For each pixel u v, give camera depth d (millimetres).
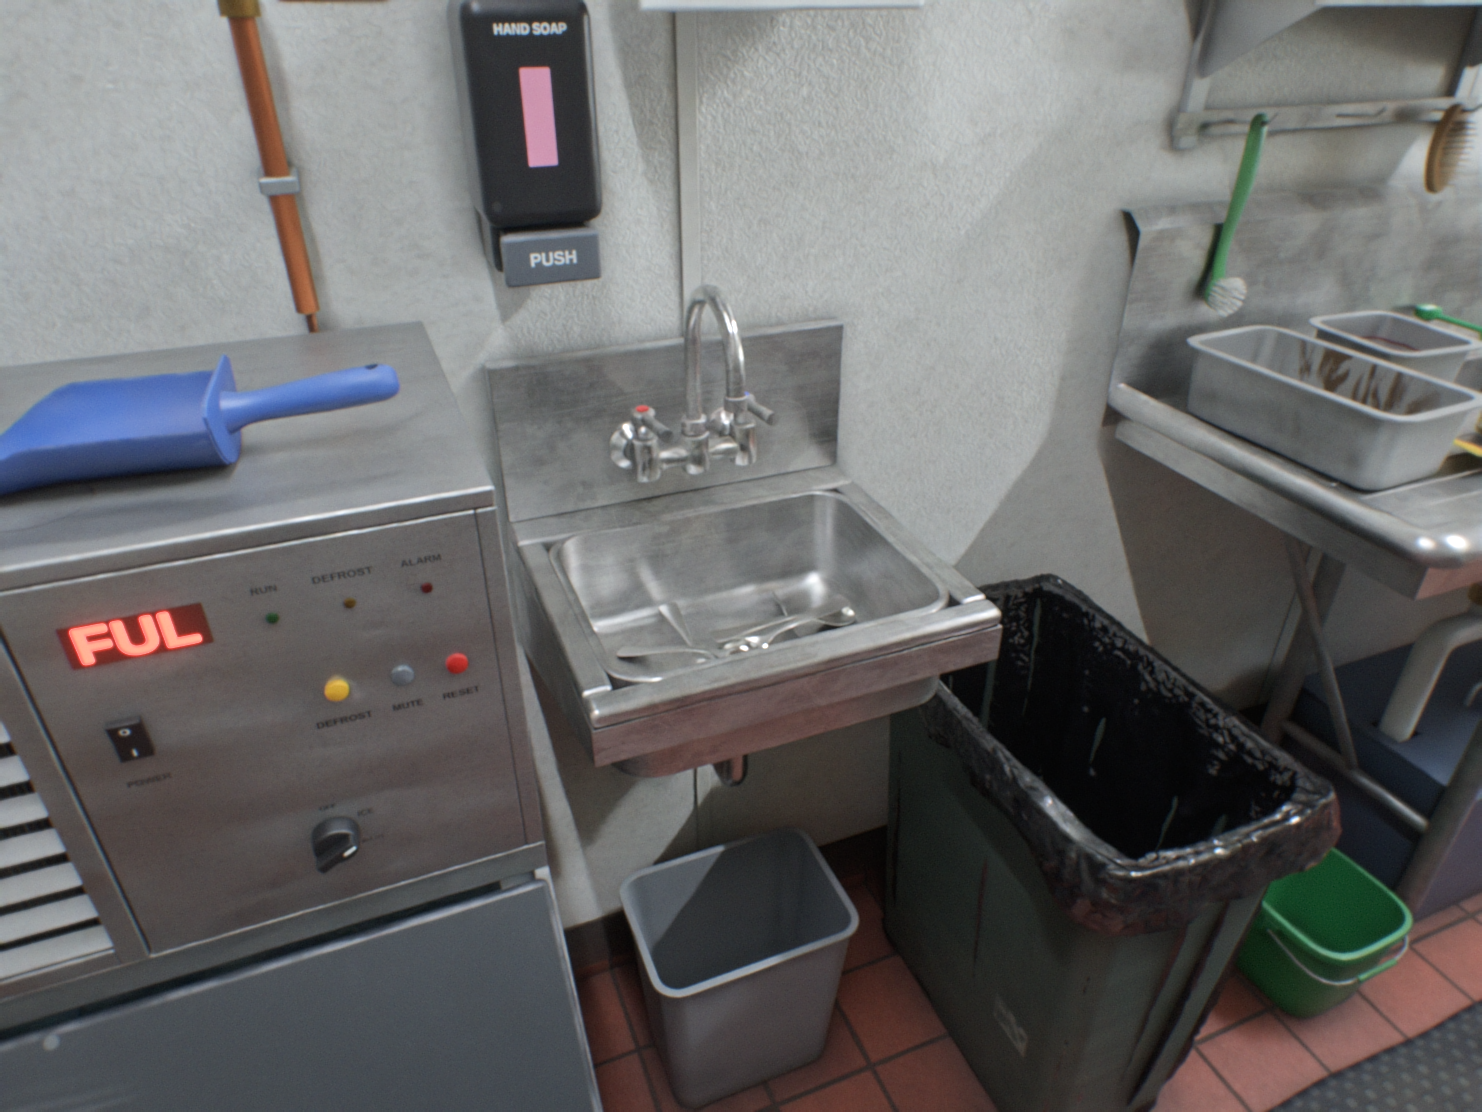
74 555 566
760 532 1212
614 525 1138
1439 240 1483
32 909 672
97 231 868
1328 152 1376
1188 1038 1335
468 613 682
